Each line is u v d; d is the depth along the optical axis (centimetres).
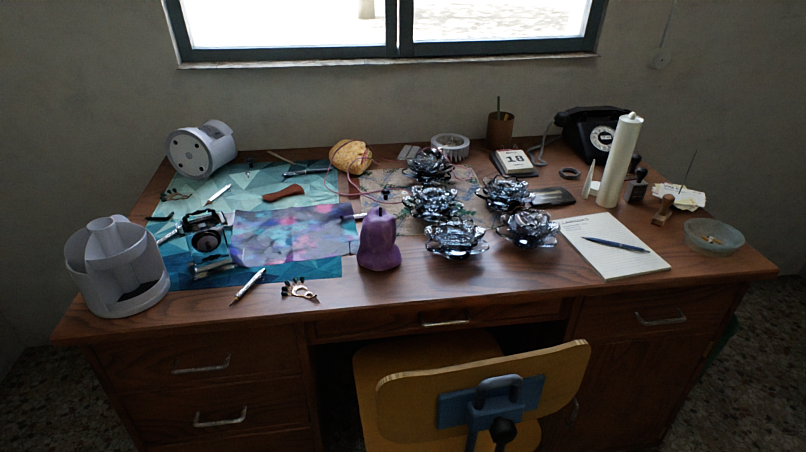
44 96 127.2
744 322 187.9
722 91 155.2
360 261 95.5
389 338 178.8
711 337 111.9
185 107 133.7
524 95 146.0
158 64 126.5
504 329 145.7
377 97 139.7
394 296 89.8
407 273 95.4
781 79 155.8
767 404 157.6
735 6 139.8
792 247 202.5
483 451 95.3
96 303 82.5
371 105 140.9
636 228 109.4
